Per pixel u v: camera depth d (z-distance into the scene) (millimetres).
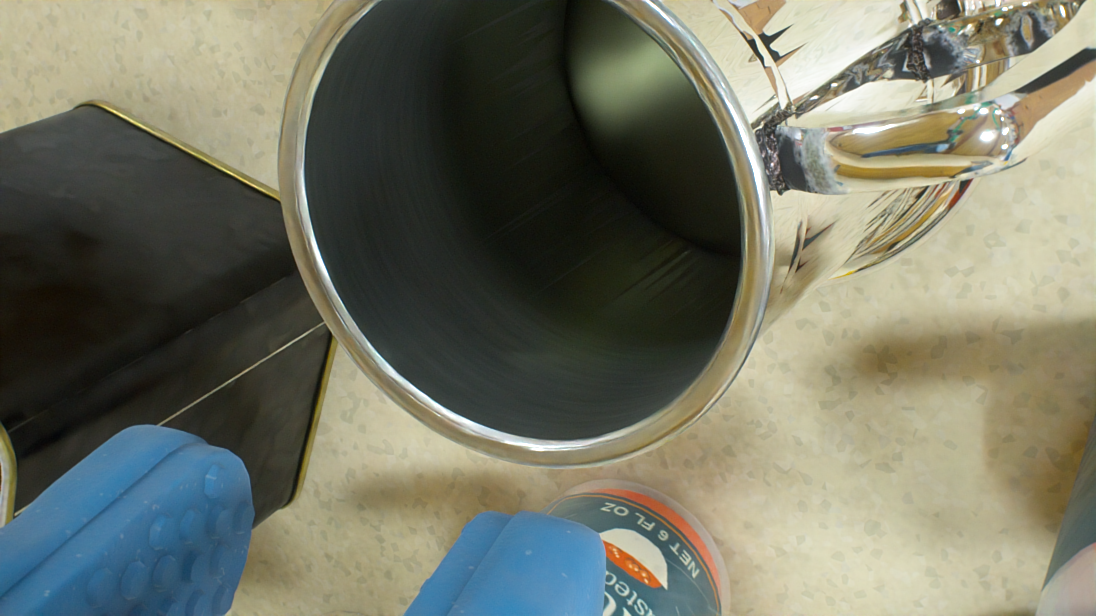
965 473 321
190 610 122
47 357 299
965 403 315
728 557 359
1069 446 308
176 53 386
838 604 349
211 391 343
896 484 330
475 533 112
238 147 387
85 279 327
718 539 359
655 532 340
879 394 324
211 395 344
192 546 121
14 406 285
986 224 299
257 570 444
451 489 395
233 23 373
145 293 329
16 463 281
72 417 296
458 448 388
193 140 394
